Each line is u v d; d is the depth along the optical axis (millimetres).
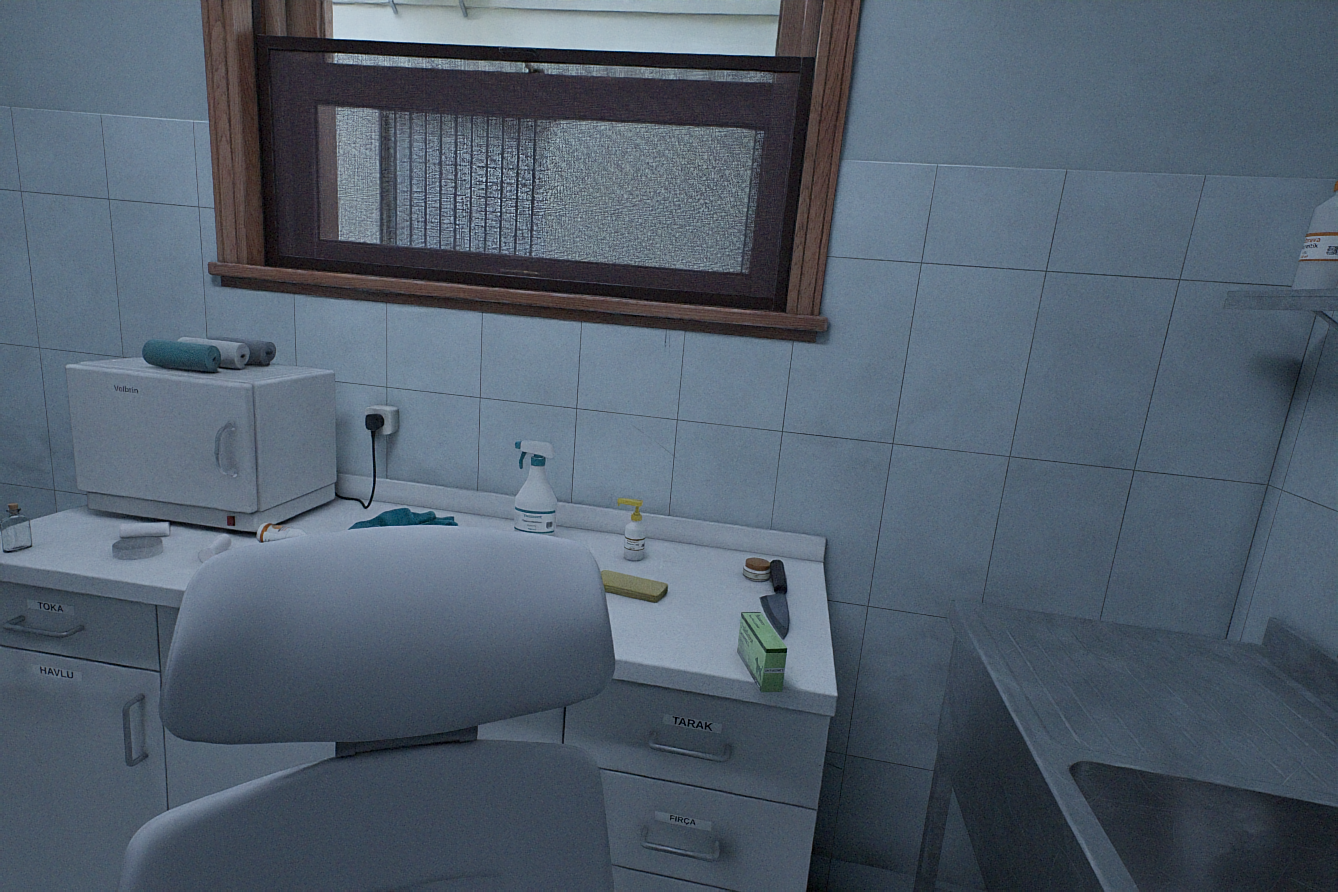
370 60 1795
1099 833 911
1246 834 1043
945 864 1872
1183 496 1602
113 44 1830
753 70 1646
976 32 1502
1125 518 1631
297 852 662
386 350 1859
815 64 1613
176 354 1593
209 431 1554
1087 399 1595
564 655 663
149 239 1911
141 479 1607
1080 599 1683
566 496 1853
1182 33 1445
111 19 1818
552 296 1731
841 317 1649
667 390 1753
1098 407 1595
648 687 1258
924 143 1558
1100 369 1579
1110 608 1675
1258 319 1511
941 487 1686
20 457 2118
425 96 1850
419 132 1808
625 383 1767
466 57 1746
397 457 1914
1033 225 1546
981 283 1585
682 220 1740
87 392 1586
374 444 1847
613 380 1771
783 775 1246
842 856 1919
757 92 1656
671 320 1713
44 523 1607
